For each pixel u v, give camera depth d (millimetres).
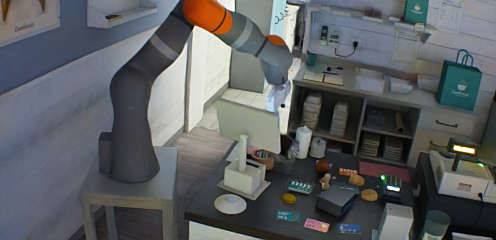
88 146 2523
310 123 3293
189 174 3469
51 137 2128
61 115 2190
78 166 2441
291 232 1446
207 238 1551
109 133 1735
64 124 2233
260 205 1583
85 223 1627
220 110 1591
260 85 5361
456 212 1502
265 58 1694
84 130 2450
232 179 1644
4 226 1802
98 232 2643
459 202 1492
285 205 1597
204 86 4556
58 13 1978
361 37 3432
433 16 3201
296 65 6750
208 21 1518
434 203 1515
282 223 1491
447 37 3226
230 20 1575
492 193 1480
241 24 1623
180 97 3923
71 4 2085
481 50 3174
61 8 2009
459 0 3085
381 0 3278
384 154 3232
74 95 2283
